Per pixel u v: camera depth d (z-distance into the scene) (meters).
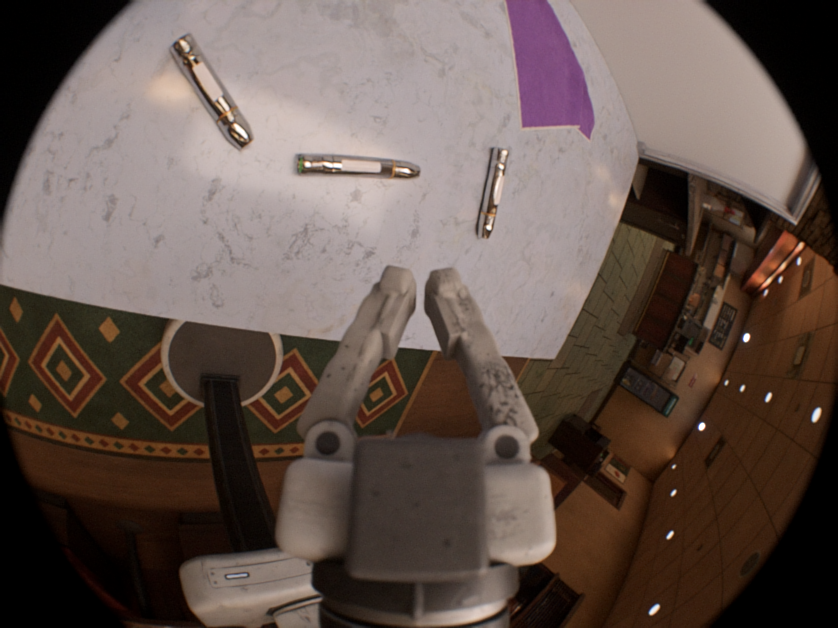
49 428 0.476
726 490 1.741
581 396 4.907
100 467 0.715
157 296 0.226
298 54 0.198
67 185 0.111
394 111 0.286
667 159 0.615
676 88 0.351
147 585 0.881
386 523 0.055
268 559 0.264
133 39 0.082
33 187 0.074
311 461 0.085
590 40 0.375
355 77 0.242
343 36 0.208
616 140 0.584
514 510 0.073
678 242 1.538
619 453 6.794
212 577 0.196
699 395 5.353
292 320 0.337
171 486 1.025
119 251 0.182
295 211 0.282
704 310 5.552
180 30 0.112
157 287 0.223
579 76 0.387
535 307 0.660
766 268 2.939
